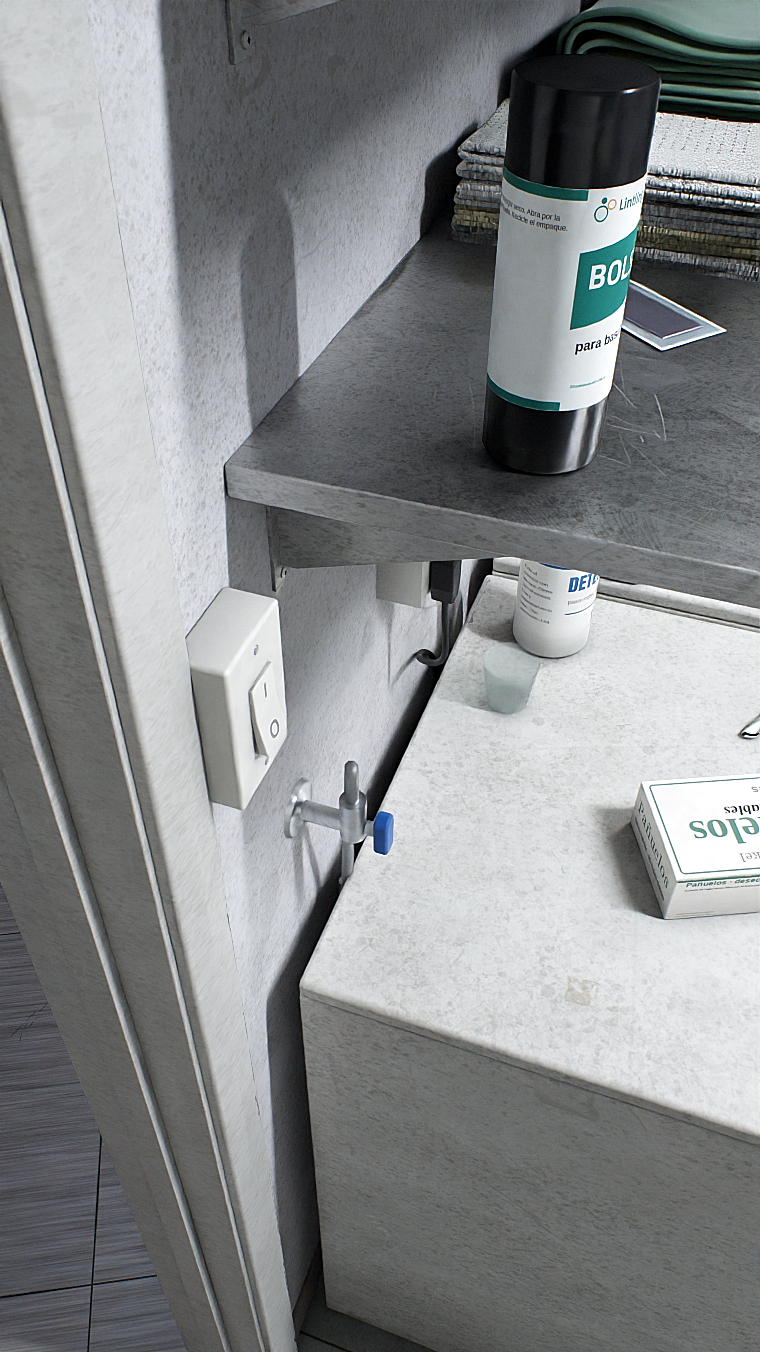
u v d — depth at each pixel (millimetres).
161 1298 1473
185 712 578
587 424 560
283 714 669
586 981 888
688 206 755
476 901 946
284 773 818
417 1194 1089
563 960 903
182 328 505
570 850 989
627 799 1035
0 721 543
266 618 601
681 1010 869
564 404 546
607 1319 1136
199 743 607
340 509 575
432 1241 1160
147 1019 751
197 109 472
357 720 992
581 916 935
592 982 888
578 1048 844
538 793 1039
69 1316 1455
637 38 873
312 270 639
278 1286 1191
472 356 679
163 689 546
